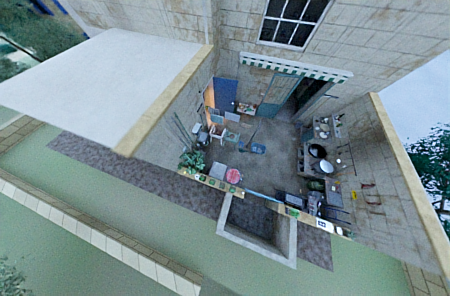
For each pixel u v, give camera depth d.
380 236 2.078
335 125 3.688
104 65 2.433
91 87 2.092
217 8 2.522
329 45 2.574
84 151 4.363
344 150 3.252
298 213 2.437
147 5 2.596
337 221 2.856
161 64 2.474
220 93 4.010
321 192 3.559
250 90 4.351
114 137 1.596
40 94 1.990
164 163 2.367
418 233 1.715
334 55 2.691
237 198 3.640
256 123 5.075
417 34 2.070
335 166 3.370
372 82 2.889
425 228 1.666
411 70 2.481
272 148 4.496
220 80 3.527
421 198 1.840
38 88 2.063
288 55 2.993
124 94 2.013
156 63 2.490
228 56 3.532
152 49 2.780
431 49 2.158
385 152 2.371
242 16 2.643
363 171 2.646
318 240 3.173
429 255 1.581
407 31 2.078
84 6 3.109
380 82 2.836
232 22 2.796
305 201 3.015
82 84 2.129
